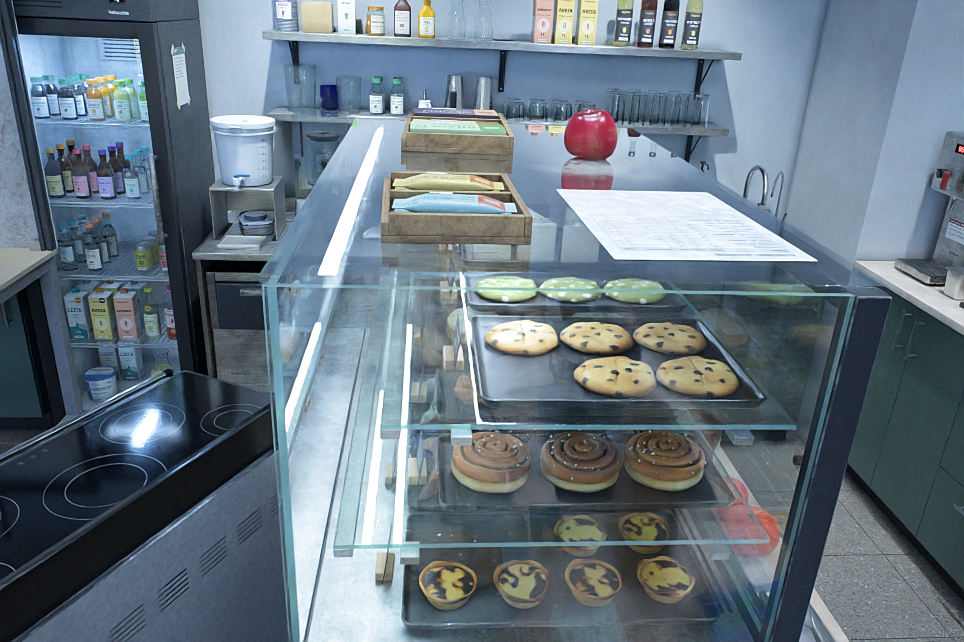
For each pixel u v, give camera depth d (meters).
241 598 1.811
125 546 1.454
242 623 1.835
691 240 0.803
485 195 0.837
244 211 3.451
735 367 0.869
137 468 1.716
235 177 2.909
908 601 2.596
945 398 2.611
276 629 1.982
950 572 2.575
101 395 3.295
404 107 3.419
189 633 1.658
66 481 1.659
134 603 1.486
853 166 3.155
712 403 0.785
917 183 3.029
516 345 0.884
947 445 2.598
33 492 1.618
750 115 3.552
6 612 1.241
